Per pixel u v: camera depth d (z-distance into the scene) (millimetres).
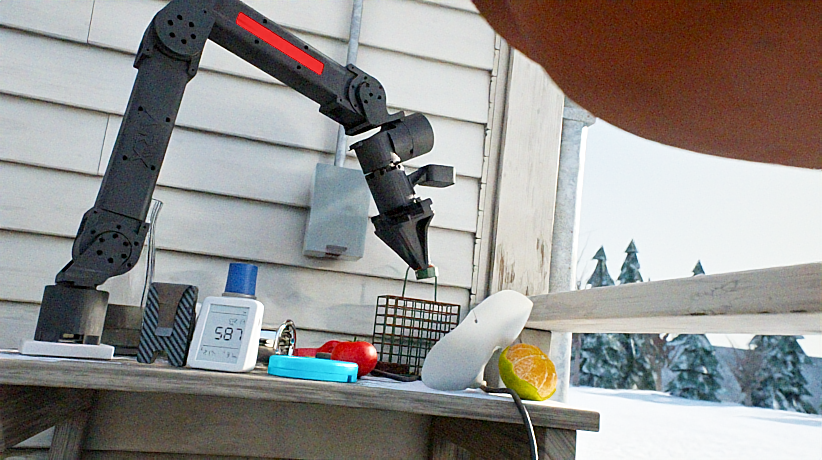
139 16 1177
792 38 216
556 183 1338
